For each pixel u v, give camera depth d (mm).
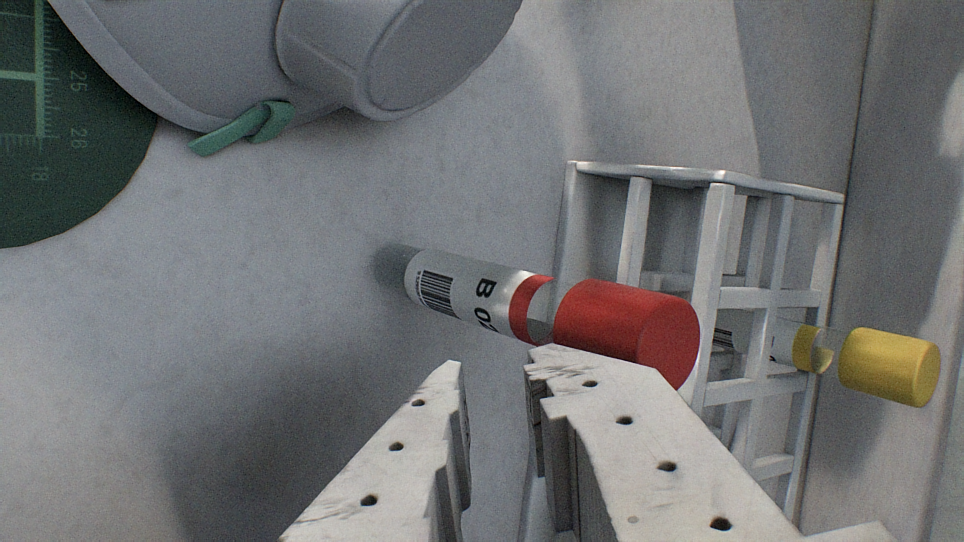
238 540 161
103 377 139
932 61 284
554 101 201
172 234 143
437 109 178
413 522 74
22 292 129
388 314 177
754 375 188
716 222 167
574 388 95
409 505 76
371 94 119
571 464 90
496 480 208
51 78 125
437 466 83
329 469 173
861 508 304
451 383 101
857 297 307
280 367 162
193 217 146
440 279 149
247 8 111
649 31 221
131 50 111
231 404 156
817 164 294
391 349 179
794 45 271
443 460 84
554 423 89
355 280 170
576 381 97
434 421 92
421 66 123
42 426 134
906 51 291
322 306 166
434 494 81
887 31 297
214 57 116
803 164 287
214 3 108
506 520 212
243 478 160
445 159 181
